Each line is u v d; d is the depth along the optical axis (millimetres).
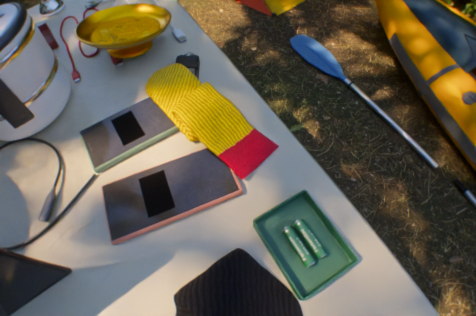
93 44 339
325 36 1579
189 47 431
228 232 273
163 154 323
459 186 1026
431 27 1174
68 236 269
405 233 953
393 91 1337
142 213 273
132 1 519
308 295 228
